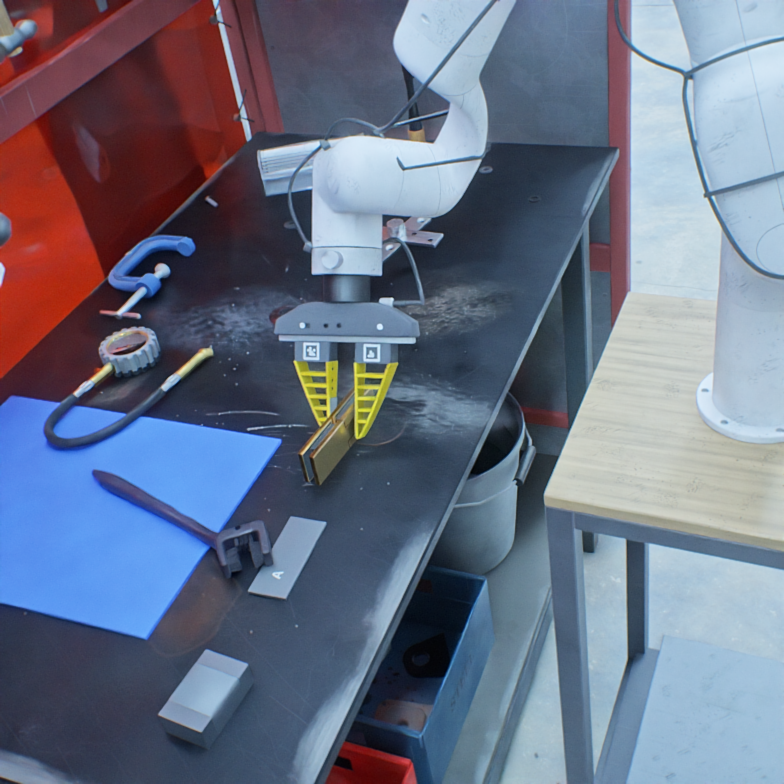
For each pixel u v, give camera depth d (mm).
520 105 1680
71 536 1086
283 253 1495
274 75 1817
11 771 881
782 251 872
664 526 1022
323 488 1097
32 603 1020
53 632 993
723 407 1096
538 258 1391
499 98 1686
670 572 2026
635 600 1639
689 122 865
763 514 1001
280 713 886
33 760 886
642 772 1445
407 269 1415
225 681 889
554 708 1827
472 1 879
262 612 976
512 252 1412
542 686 1864
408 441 1137
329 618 959
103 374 1286
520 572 1790
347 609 964
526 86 1656
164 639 967
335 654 926
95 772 868
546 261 1383
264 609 978
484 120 1001
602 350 1925
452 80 934
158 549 1053
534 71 1636
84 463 1177
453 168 1053
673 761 1451
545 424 2073
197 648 953
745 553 1005
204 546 1048
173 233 1587
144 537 1070
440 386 1205
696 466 1063
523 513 1897
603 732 1778
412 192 1040
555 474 1081
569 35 1580
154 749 877
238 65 1815
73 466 1175
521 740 1787
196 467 1145
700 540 1017
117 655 960
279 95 1839
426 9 900
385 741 1445
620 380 1186
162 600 999
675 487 1044
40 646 982
